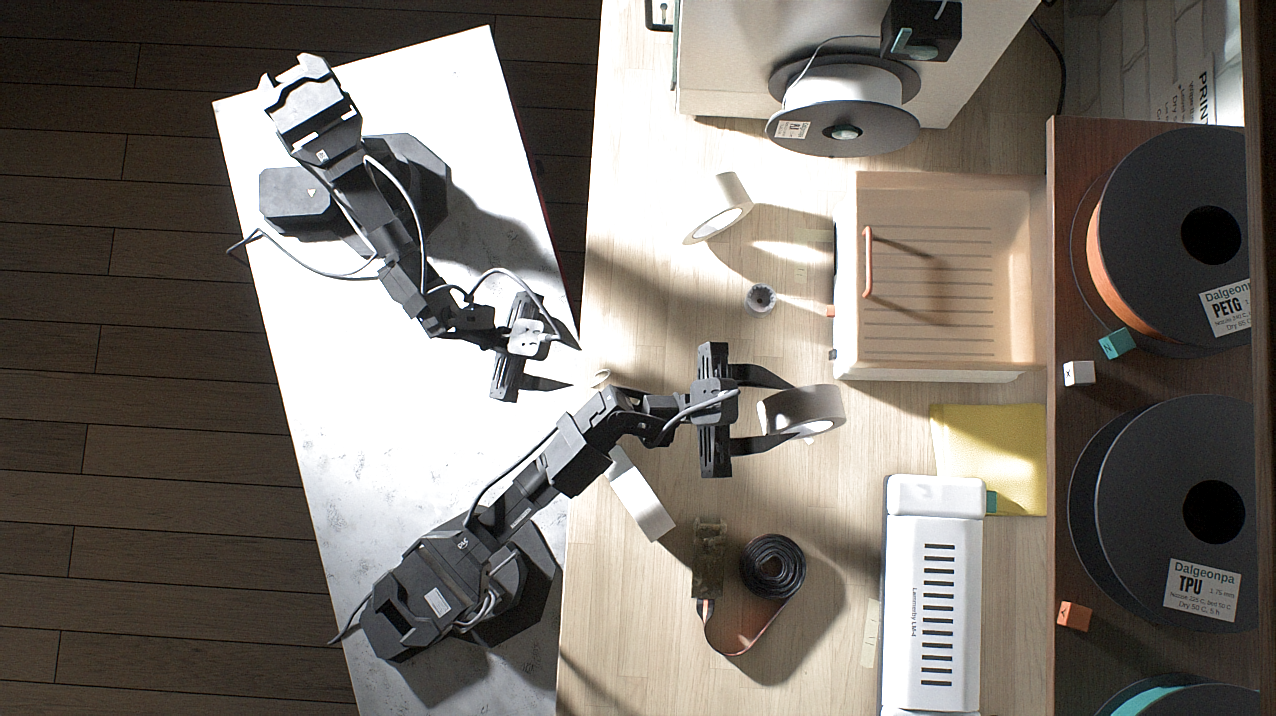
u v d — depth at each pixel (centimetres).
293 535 239.0
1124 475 90.0
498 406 170.6
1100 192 100.2
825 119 136.8
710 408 109.9
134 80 255.4
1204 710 87.1
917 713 139.5
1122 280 92.6
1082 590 95.0
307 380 171.3
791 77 139.6
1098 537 95.3
